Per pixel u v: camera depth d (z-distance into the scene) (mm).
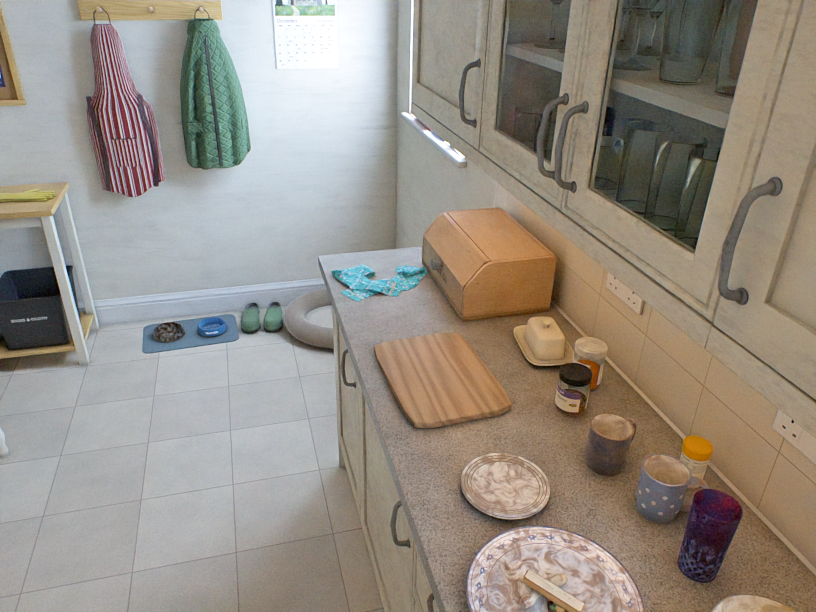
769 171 673
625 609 977
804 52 618
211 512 2346
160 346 3314
